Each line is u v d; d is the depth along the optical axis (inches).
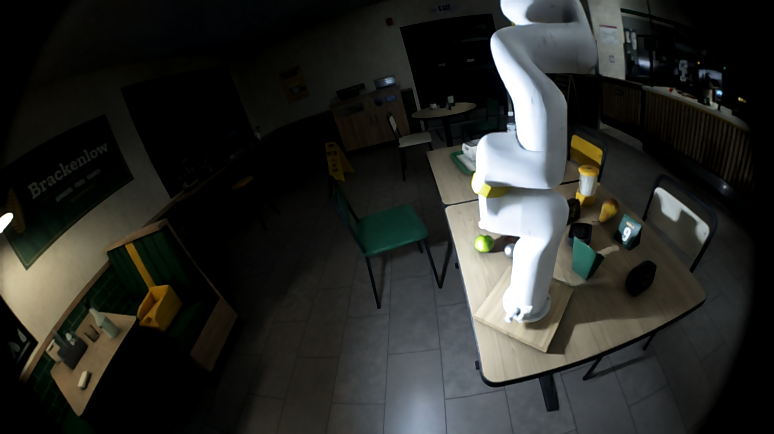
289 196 155.99
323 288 78.24
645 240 22.15
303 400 48.15
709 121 38.48
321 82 181.00
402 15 148.21
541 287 18.71
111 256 59.47
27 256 28.38
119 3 30.02
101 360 29.29
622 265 21.36
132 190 75.08
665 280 16.87
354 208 117.02
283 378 53.97
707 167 45.69
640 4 80.58
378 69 173.45
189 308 56.79
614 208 26.32
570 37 9.45
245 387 53.05
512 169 14.63
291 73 176.87
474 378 43.39
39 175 33.71
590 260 20.66
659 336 30.61
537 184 14.41
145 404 48.80
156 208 87.01
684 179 60.54
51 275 36.73
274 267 95.20
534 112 11.92
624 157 88.99
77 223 49.46
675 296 14.86
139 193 78.57
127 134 71.99
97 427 24.55
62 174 43.20
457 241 34.40
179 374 58.78
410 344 54.56
